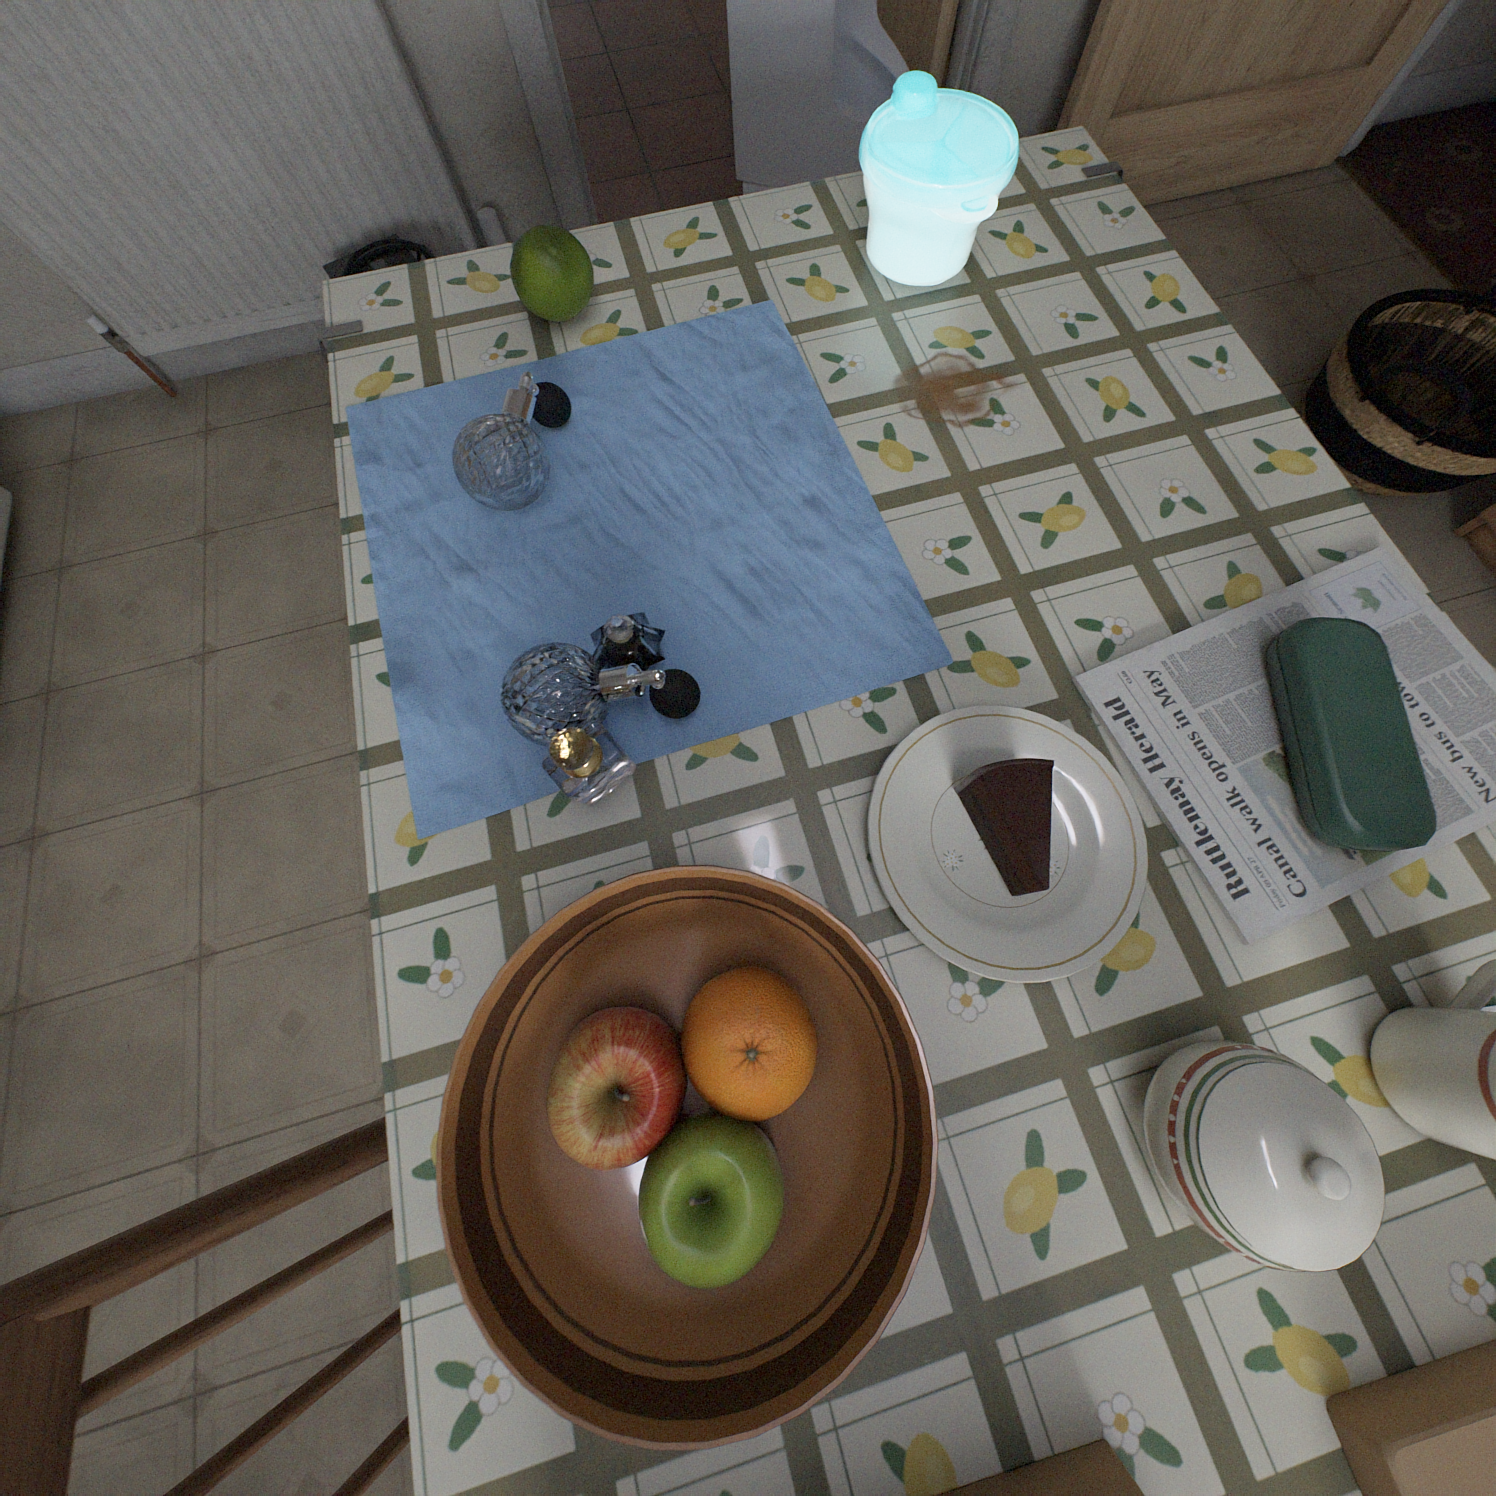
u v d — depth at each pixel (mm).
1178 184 1729
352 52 1111
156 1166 1024
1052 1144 383
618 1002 403
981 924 415
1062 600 508
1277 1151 312
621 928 397
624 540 532
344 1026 1090
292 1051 1078
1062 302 620
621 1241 357
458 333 617
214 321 1423
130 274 1304
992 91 1518
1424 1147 382
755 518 538
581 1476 336
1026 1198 374
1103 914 412
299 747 1262
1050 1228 369
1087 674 480
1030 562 522
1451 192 1774
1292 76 1565
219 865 1185
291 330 1565
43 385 1523
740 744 471
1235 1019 406
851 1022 384
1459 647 484
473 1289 309
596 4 2147
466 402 585
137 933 1146
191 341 1446
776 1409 292
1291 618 494
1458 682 474
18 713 1294
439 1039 406
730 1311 338
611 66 2025
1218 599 507
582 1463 338
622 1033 343
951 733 455
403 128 1217
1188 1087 344
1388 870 429
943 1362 349
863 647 496
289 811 1218
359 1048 1078
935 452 560
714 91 1974
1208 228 1737
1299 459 552
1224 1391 343
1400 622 491
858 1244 337
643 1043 342
